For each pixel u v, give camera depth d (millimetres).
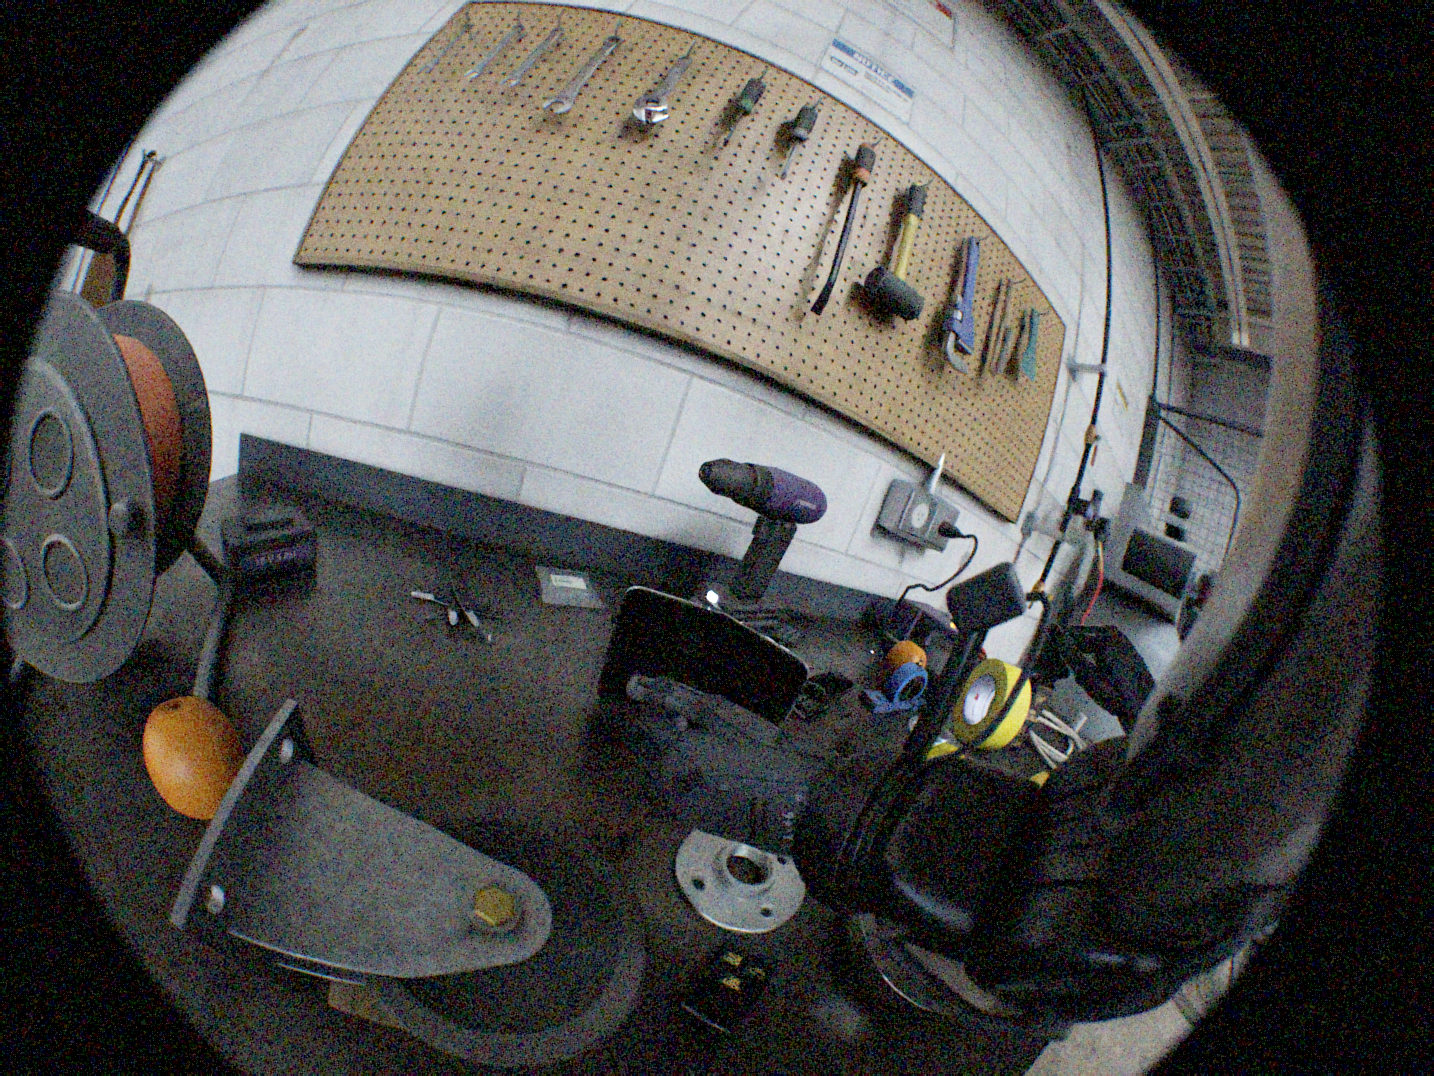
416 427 482
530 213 392
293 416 401
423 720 231
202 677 113
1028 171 503
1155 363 904
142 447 52
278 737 83
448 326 444
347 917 55
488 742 242
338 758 162
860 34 300
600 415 553
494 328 466
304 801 82
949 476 722
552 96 280
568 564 604
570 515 594
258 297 293
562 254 430
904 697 477
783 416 623
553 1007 66
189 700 75
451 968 60
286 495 407
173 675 100
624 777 262
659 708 208
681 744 157
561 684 339
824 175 451
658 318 498
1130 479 1137
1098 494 815
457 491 527
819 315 513
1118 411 931
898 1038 79
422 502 516
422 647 301
